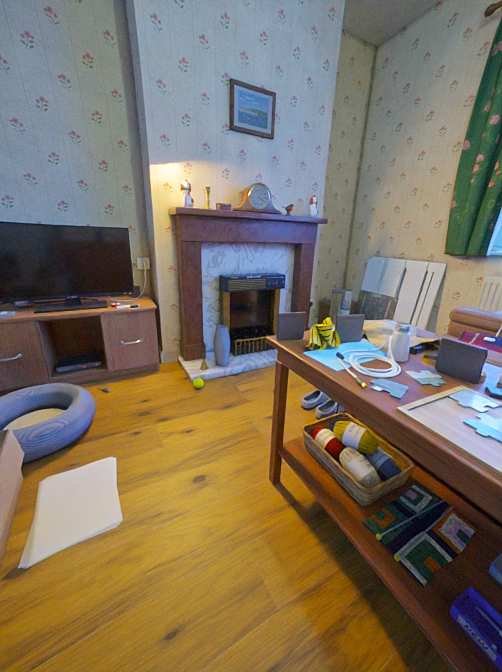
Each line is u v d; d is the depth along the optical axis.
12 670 0.660
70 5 1.594
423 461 0.540
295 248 2.359
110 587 0.792
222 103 1.807
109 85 1.749
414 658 0.693
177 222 1.832
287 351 0.861
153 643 0.694
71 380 1.778
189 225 1.808
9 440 1.000
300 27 1.906
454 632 0.604
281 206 2.222
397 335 0.788
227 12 1.688
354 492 0.864
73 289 1.716
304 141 2.153
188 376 1.904
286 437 1.400
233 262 2.136
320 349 0.862
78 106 1.709
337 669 0.668
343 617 0.750
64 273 1.671
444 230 2.211
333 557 0.880
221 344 1.940
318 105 2.123
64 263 1.657
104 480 1.114
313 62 2.012
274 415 1.040
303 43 1.943
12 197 1.686
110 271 1.785
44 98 1.636
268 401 1.702
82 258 1.692
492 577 0.702
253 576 0.824
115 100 1.781
